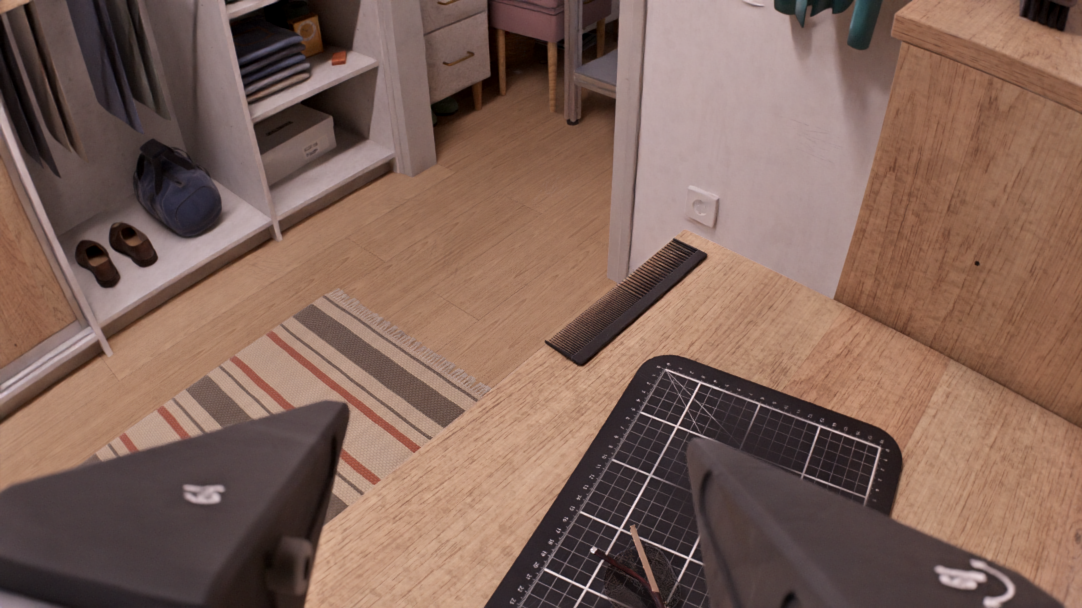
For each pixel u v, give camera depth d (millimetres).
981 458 513
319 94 2636
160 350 1920
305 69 2257
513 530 490
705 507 104
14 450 1642
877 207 580
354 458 1649
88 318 1802
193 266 2059
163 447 78
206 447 81
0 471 1589
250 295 2086
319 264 2185
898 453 520
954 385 571
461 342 1931
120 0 1679
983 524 469
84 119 2108
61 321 1786
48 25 1872
